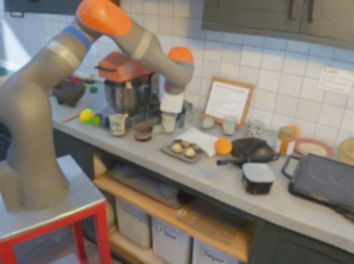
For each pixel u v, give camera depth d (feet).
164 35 5.578
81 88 5.378
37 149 2.967
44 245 5.740
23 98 2.730
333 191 3.040
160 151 4.051
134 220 5.126
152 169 3.845
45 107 2.880
